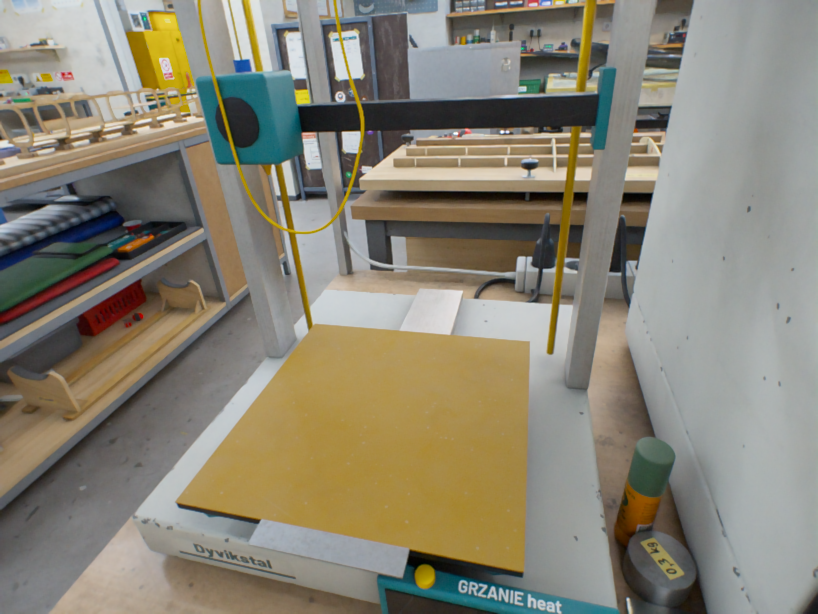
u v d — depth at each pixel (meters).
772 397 0.244
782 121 0.253
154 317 1.948
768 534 0.238
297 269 0.507
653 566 0.321
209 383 1.773
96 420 1.462
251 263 0.460
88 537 1.221
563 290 0.712
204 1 0.359
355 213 0.861
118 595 0.350
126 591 0.352
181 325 1.875
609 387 0.523
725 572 0.281
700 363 0.341
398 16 3.073
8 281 1.315
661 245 0.459
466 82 2.435
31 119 4.148
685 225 0.394
